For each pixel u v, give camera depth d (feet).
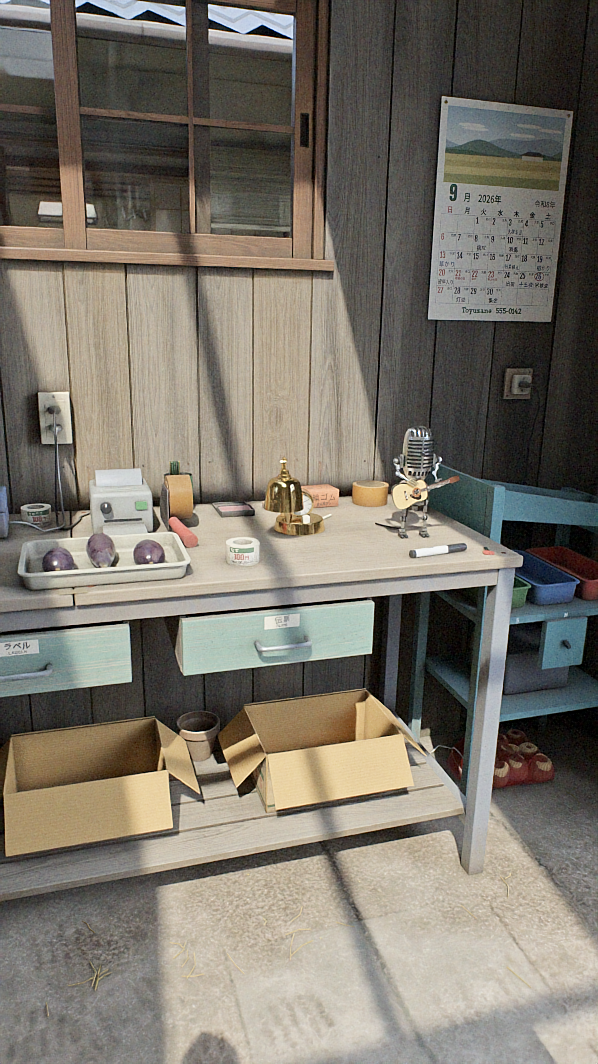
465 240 6.397
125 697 6.659
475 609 6.163
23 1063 4.284
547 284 6.735
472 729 6.218
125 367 5.893
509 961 5.037
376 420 6.653
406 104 5.966
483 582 5.102
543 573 6.755
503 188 6.369
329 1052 4.387
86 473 6.028
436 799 5.887
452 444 6.920
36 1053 4.344
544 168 6.426
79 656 4.392
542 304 6.775
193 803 5.782
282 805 5.419
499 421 7.001
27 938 5.147
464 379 6.774
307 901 5.526
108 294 5.710
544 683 6.652
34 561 4.750
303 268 6.024
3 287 5.489
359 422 6.597
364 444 6.669
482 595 5.911
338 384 6.442
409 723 7.425
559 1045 4.453
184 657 4.591
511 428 7.059
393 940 5.192
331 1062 4.328
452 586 5.038
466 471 7.042
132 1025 4.530
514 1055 4.388
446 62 5.967
